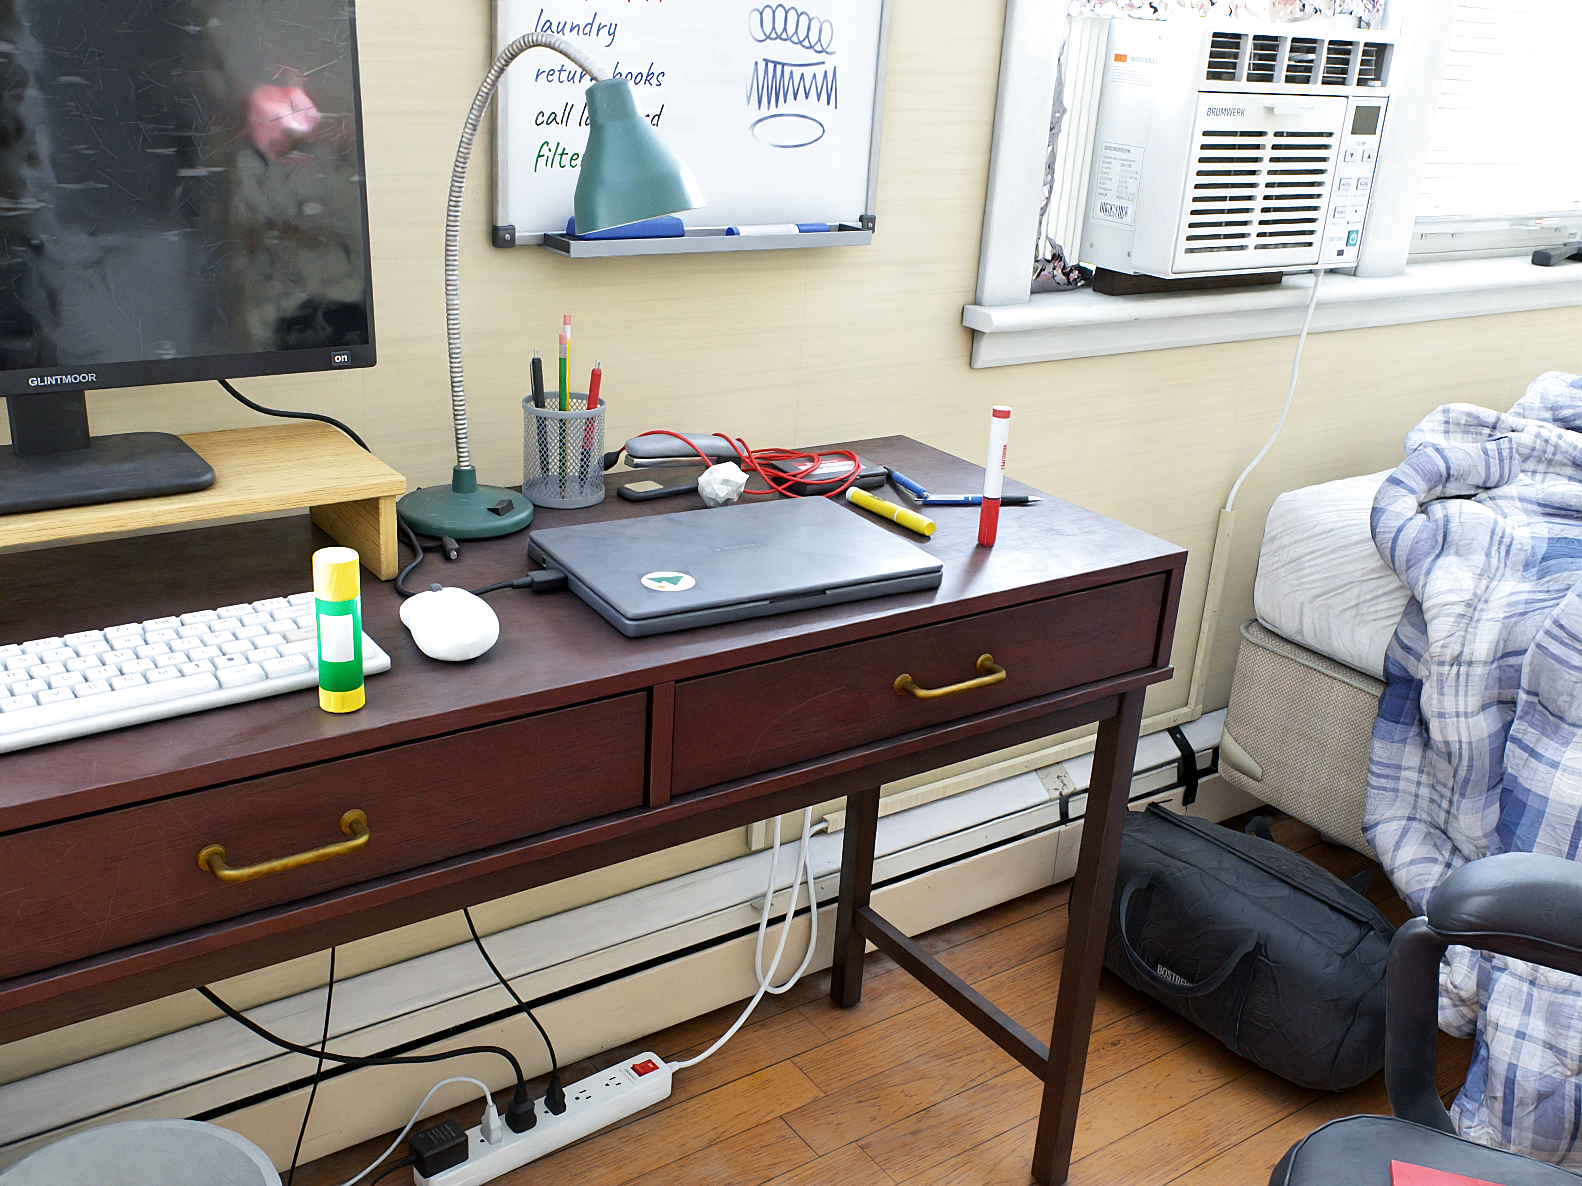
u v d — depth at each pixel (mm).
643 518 1423
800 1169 1793
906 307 1897
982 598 1364
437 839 1117
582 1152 1795
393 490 1266
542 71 1512
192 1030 1641
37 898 957
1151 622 1528
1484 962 1839
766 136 1686
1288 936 1938
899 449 1788
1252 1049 1970
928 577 1356
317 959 1712
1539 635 1777
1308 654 2214
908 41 1767
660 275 1679
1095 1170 1824
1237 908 1986
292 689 1085
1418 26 2269
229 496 1195
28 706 1005
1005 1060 2004
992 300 1951
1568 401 2281
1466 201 2564
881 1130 1864
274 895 1054
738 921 2003
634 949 1915
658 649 1203
